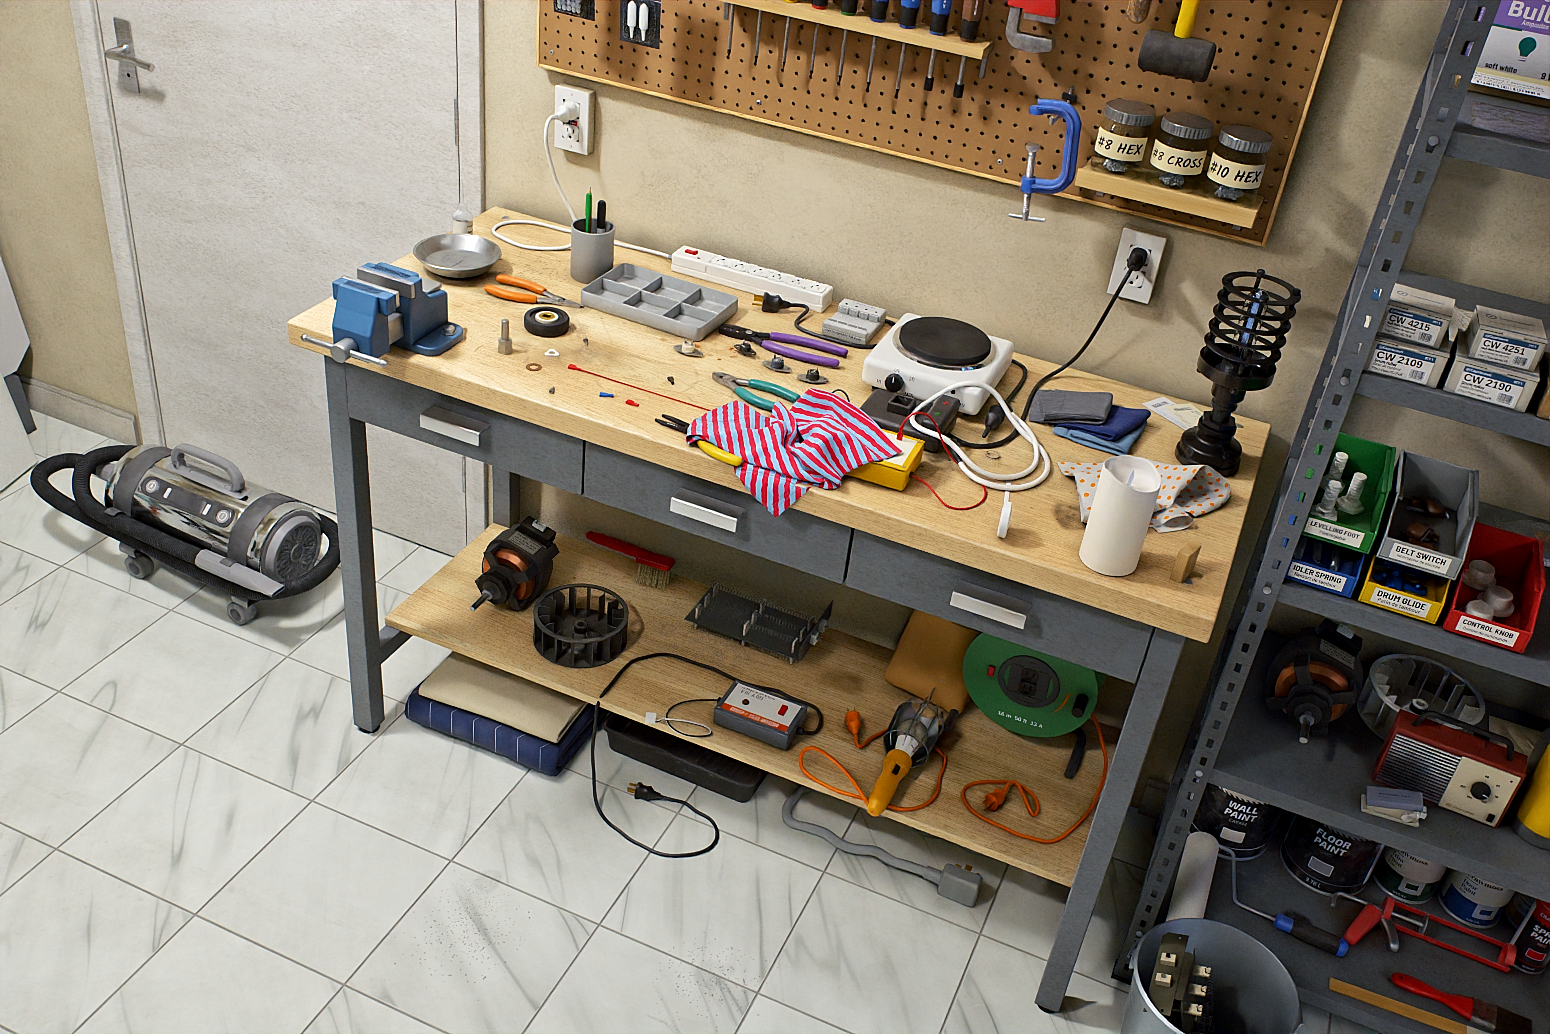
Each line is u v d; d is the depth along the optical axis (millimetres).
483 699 2785
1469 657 1960
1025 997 2456
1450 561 1917
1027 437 2214
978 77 2259
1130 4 2086
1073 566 1945
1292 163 2160
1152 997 2192
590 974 2399
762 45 2376
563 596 2808
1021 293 2436
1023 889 2661
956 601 2042
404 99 2747
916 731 2577
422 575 3252
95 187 3188
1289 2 2031
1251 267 2260
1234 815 2534
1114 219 2310
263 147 2943
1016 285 2432
